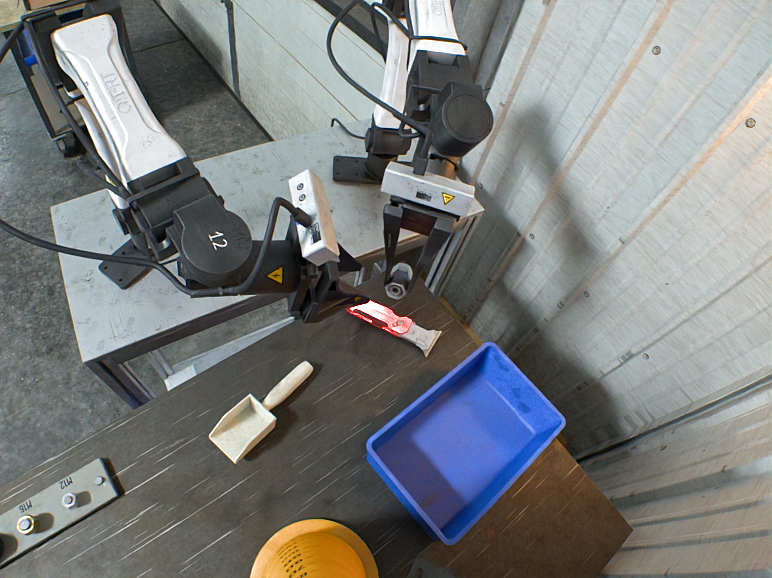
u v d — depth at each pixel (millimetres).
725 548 504
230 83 2410
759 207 750
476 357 714
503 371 721
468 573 605
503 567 616
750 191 754
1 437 1349
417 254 1776
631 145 912
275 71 1906
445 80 511
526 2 937
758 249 786
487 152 1255
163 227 408
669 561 581
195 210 355
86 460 586
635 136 895
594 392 1359
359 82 1459
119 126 393
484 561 617
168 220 395
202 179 425
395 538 615
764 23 604
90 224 758
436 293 1240
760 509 513
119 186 380
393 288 554
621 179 970
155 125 410
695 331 983
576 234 1147
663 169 879
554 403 1518
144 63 2520
